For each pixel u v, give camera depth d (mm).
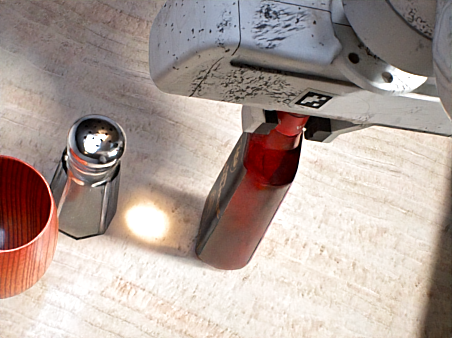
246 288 700
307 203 745
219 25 458
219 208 645
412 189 772
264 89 510
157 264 695
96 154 619
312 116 586
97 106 751
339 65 483
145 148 741
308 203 746
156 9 810
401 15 429
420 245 747
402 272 732
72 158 632
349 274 722
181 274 695
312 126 585
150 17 804
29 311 658
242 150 616
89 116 632
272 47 458
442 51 349
